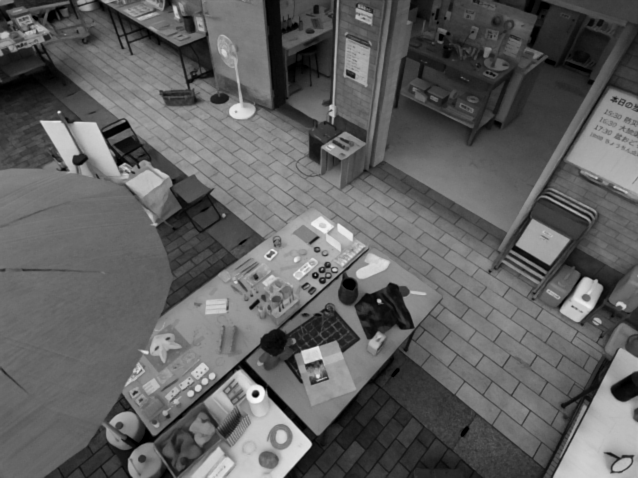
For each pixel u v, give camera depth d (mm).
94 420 1067
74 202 1462
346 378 2302
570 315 3374
